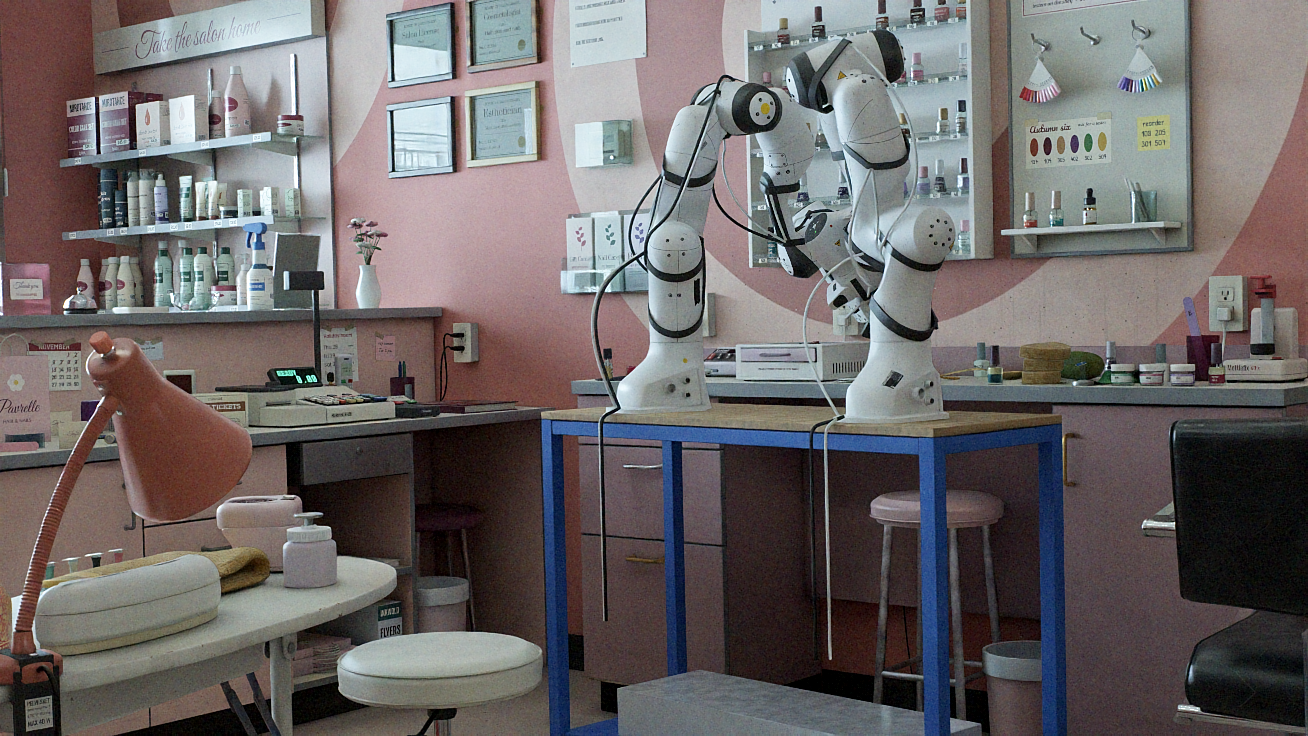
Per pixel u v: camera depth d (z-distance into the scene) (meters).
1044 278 4.026
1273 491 2.343
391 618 4.633
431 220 5.330
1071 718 3.575
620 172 4.836
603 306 4.898
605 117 4.862
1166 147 3.810
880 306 3.143
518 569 5.115
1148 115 3.834
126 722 3.951
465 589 4.792
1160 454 3.428
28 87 6.250
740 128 3.575
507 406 4.919
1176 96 3.791
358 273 5.557
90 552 3.878
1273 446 2.329
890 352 3.131
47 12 6.307
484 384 5.214
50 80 6.318
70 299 4.454
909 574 4.207
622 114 4.822
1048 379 3.653
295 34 5.589
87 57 6.435
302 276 4.729
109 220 6.087
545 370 5.051
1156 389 3.415
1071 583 3.562
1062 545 3.163
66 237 6.187
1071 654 3.569
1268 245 3.691
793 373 4.042
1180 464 2.422
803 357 4.018
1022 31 4.020
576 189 4.944
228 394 4.348
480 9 5.146
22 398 4.043
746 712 3.368
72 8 6.386
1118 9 3.868
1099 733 3.537
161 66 6.157
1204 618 3.385
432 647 2.802
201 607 1.927
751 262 4.445
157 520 1.851
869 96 3.083
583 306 4.946
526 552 5.091
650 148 4.763
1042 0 3.984
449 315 5.298
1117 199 3.889
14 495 3.735
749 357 4.117
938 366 4.189
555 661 3.647
